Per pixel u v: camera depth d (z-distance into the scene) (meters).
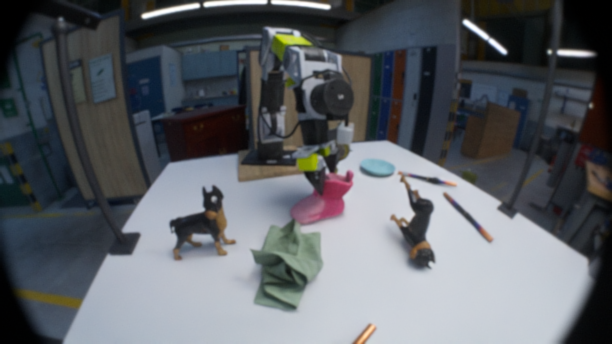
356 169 0.614
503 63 4.049
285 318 0.200
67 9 0.098
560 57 2.631
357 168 0.621
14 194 1.034
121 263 0.232
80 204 1.498
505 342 0.106
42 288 0.509
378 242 0.323
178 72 4.112
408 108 2.560
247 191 0.488
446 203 0.419
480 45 6.070
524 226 0.285
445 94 2.087
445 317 0.170
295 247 0.280
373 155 0.734
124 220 1.415
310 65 0.282
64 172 1.697
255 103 1.617
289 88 0.346
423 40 2.346
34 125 1.111
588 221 0.309
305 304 0.220
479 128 2.858
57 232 1.006
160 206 0.405
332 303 0.220
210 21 4.093
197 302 0.206
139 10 3.211
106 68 1.037
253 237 0.339
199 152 1.718
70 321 0.452
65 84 0.136
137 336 0.135
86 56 0.918
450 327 0.155
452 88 2.080
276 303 0.214
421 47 2.029
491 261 0.231
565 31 2.161
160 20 3.177
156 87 3.352
